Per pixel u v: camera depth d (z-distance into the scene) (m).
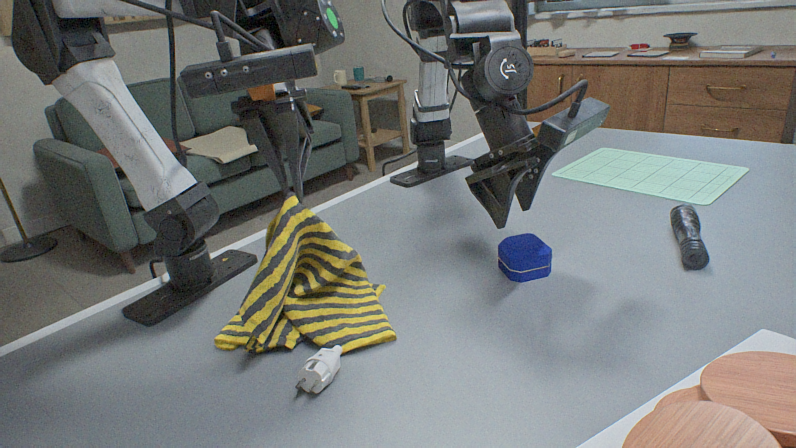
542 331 0.598
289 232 0.576
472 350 0.579
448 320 0.636
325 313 0.630
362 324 0.623
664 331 0.576
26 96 2.951
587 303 0.639
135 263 2.617
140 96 2.855
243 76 0.483
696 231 0.719
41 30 0.600
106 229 2.343
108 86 0.655
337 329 0.608
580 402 0.493
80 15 0.606
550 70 2.609
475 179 0.664
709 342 0.552
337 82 3.668
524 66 0.576
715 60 2.106
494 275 0.723
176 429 0.514
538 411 0.488
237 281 0.782
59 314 2.223
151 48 3.393
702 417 0.356
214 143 2.881
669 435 0.359
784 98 2.009
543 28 2.990
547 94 2.668
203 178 2.600
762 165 0.998
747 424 0.337
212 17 0.466
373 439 0.477
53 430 0.530
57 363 0.636
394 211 0.972
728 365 0.406
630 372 0.523
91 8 0.600
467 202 0.976
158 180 0.680
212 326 0.676
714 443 0.339
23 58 0.621
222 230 2.899
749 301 0.610
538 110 0.577
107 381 0.594
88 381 0.597
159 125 2.944
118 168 2.440
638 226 0.816
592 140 1.257
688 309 0.608
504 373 0.540
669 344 0.555
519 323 0.616
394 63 3.857
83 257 2.750
